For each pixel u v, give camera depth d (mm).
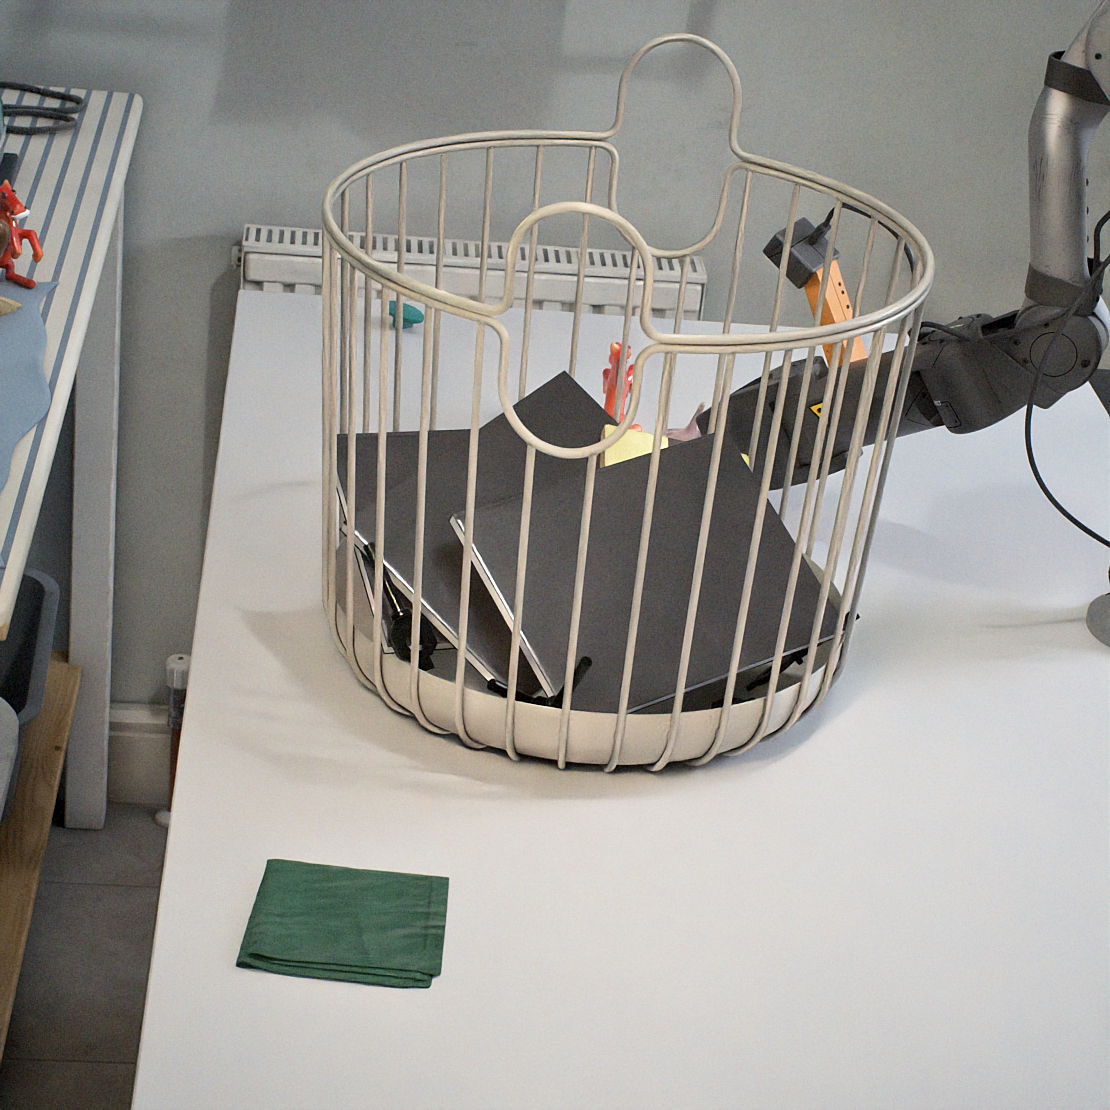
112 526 3135
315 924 1637
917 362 2053
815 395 2138
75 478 3103
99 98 2942
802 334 1677
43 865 3219
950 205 3118
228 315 3122
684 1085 1537
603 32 3010
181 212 3068
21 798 2931
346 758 1823
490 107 3038
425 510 1875
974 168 3101
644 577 1872
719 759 1869
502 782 1814
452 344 2507
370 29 2993
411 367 2448
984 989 1651
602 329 2577
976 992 1647
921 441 2405
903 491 2304
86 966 3047
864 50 3036
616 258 3071
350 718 1872
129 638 3287
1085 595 2156
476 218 3091
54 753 3020
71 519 3217
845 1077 1559
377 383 2407
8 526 2001
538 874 1718
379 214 3082
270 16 2981
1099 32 1912
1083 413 2500
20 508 2030
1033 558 2209
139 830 3306
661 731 1792
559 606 1836
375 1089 1508
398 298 1975
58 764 3000
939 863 1775
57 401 2215
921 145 3086
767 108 3057
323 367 1847
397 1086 1512
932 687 1993
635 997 1609
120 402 3159
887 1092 1550
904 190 3107
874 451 1799
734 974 1640
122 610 3270
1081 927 1723
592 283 3033
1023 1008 1637
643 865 1739
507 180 3074
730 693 1791
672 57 3026
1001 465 2374
